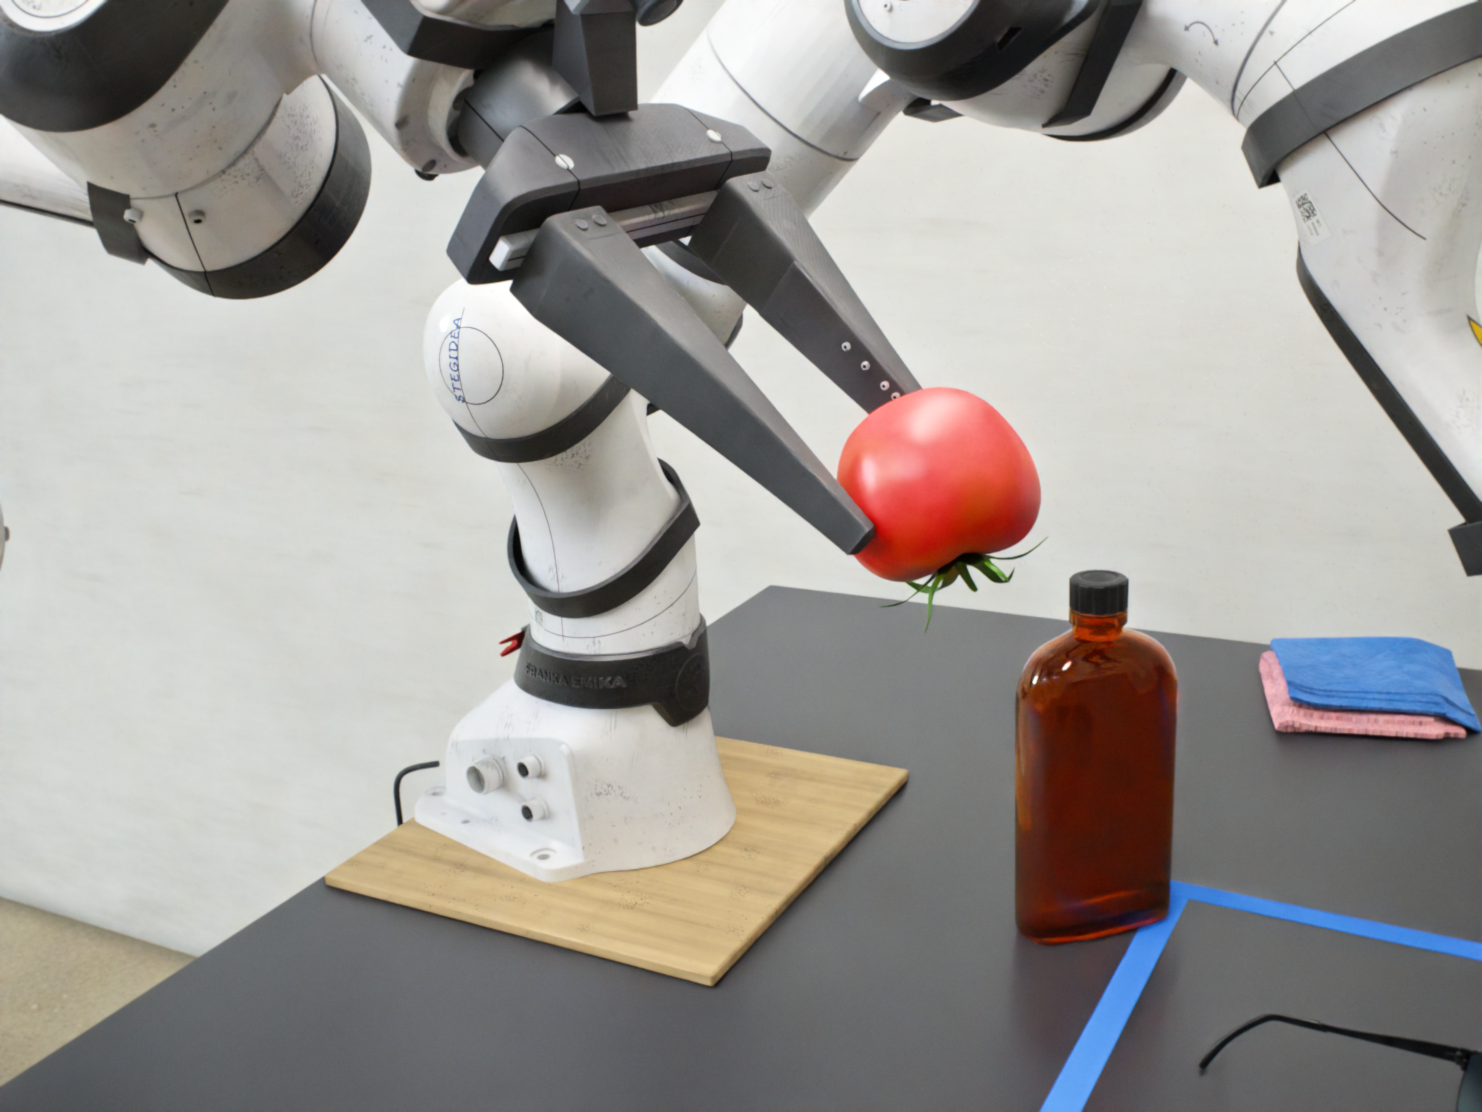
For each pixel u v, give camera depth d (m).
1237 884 0.928
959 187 1.422
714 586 1.680
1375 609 1.351
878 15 0.677
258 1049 0.816
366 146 0.624
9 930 2.428
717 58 0.799
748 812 1.035
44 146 0.510
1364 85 0.599
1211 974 0.838
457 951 0.900
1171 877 0.940
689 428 0.460
